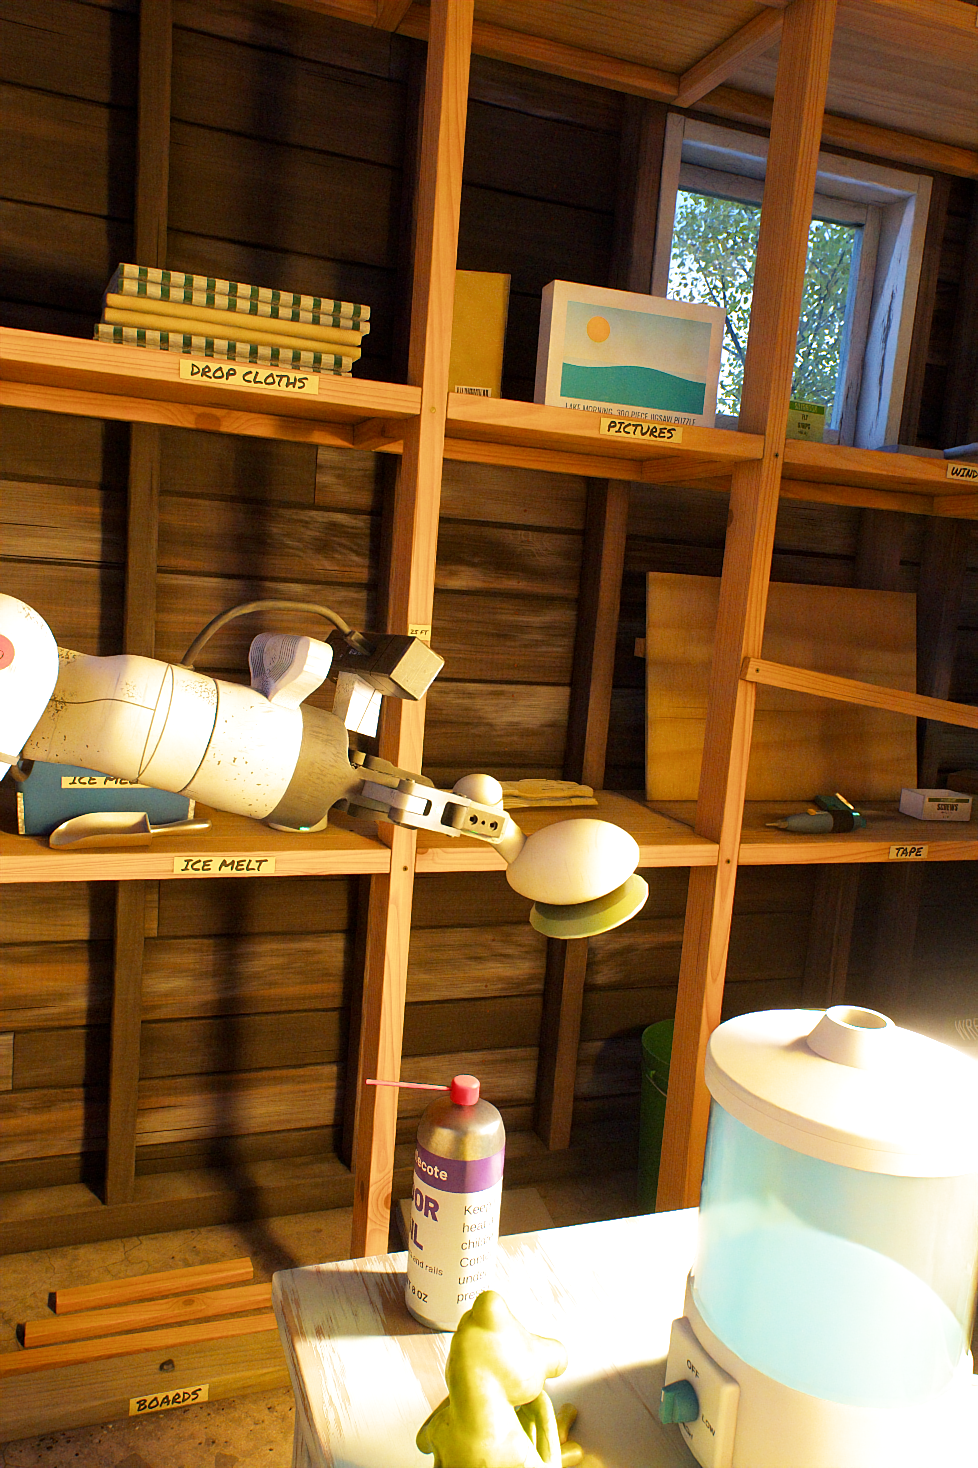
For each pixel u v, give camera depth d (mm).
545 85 2106
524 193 2126
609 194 2184
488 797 712
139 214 1812
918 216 2320
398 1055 1714
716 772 1878
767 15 1796
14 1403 1620
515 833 729
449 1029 2355
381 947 1700
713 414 1800
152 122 1798
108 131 1864
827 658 2351
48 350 1391
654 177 2108
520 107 2097
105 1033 2102
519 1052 2422
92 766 598
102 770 599
